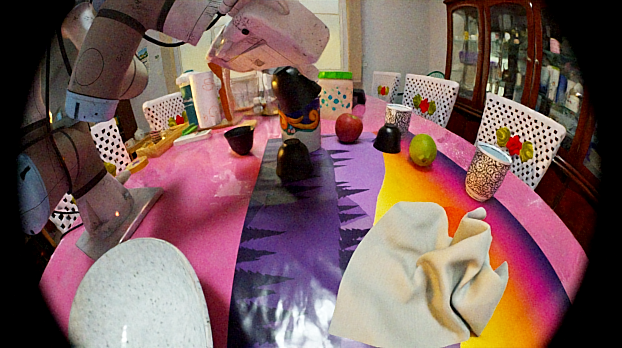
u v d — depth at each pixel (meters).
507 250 0.110
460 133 1.078
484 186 0.173
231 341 0.087
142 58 1.170
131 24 0.052
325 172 0.294
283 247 0.174
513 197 0.180
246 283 0.137
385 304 0.110
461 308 0.070
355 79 1.682
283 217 0.212
